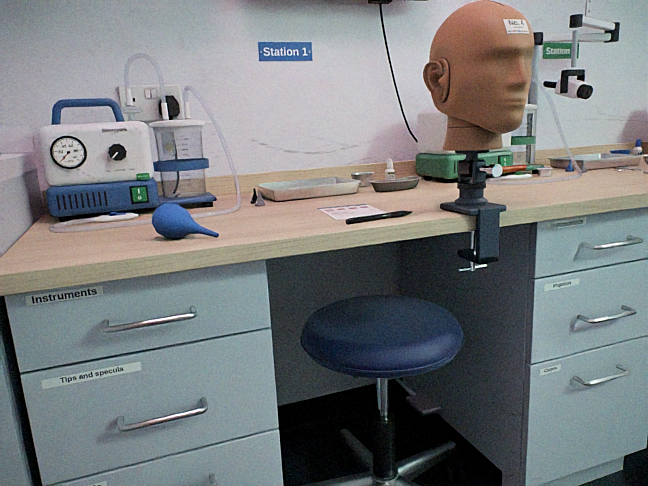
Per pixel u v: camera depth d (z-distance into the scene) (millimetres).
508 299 1142
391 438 1170
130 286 783
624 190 1108
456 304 1336
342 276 1573
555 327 1107
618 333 1180
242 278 842
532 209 972
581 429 1200
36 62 1189
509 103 818
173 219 820
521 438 1166
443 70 870
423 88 1543
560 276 1083
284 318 1533
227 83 1345
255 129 1393
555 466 1194
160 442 848
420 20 1497
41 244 859
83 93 1234
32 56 1184
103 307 775
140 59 1263
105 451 819
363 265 1590
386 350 972
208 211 1112
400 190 1280
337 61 1435
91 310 770
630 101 1835
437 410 903
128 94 1159
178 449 861
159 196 1230
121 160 1053
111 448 822
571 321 1120
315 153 1466
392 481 1184
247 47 1345
